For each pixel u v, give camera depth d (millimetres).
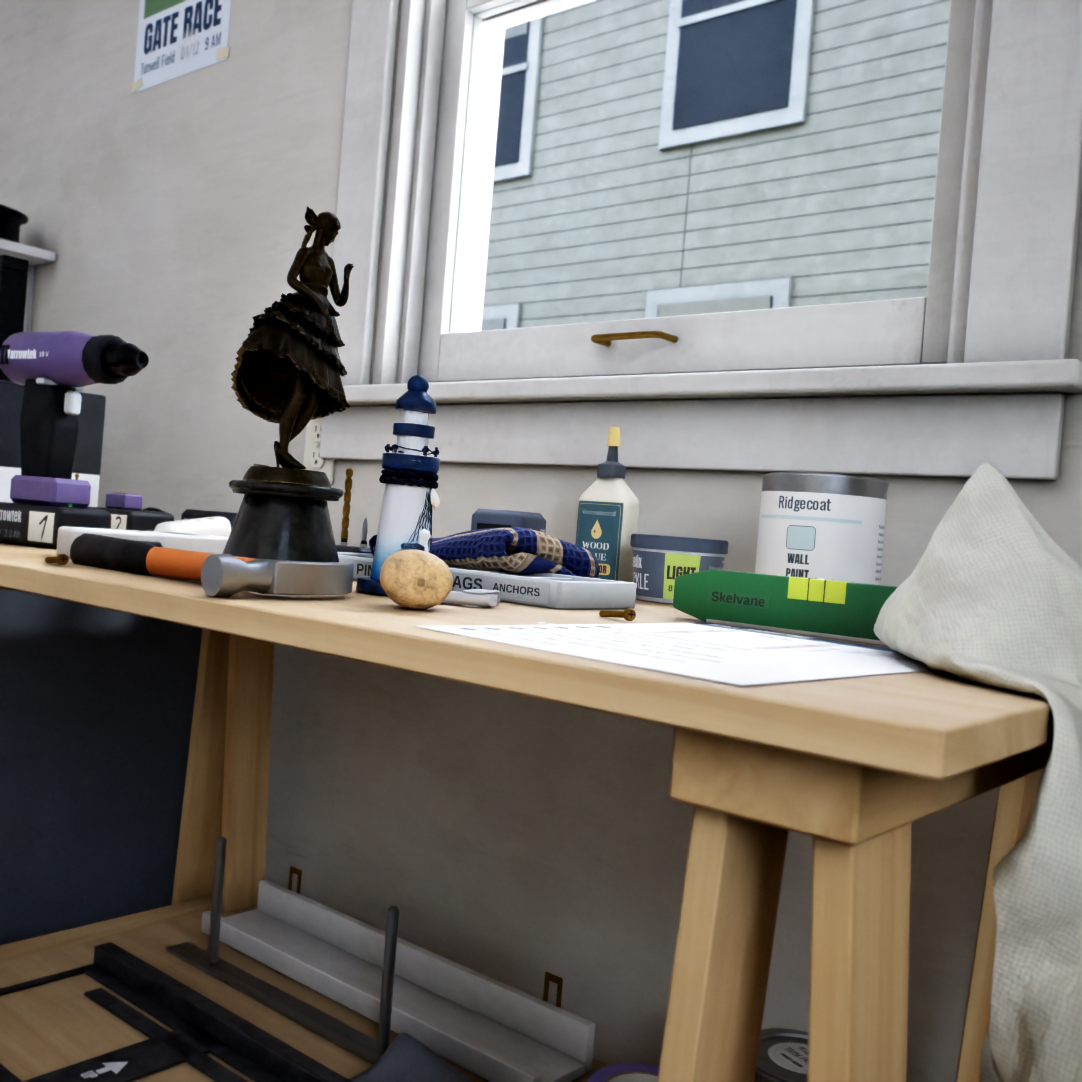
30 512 1143
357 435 1574
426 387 856
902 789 468
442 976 1250
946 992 1025
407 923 1484
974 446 1017
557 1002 1158
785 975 1129
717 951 493
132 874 1629
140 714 1622
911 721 403
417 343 1602
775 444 1148
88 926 1441
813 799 446
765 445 1156
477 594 790
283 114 1745
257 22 1802
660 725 1240
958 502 623
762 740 435
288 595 767
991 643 552
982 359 1012
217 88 1868
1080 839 476
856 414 1093
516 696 1378
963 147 1113
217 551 1073
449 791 1445
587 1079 1108
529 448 1365
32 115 2306
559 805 1327
